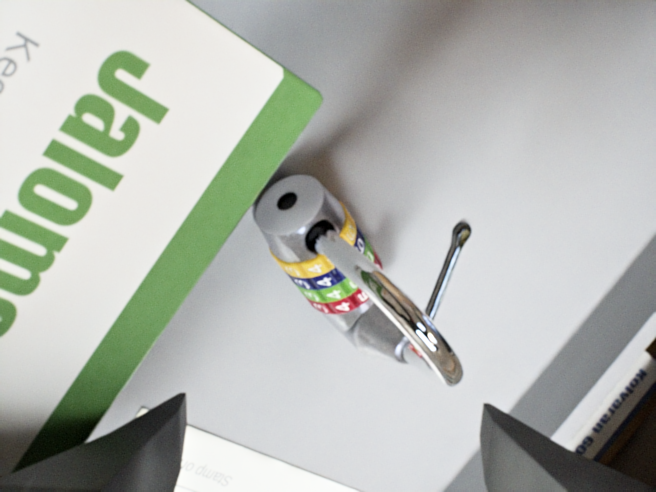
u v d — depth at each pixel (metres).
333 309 0.373
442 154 0.399
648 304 0.480
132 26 0.228
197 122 0.248
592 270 0.481
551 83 0.412
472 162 0.409
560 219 0.453
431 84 0.380
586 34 0.410
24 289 0.244
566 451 0.259
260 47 0.336
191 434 0.395
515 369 0.484
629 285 0.488
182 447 0.291
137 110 0.238
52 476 0.230
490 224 0.431
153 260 0.259
